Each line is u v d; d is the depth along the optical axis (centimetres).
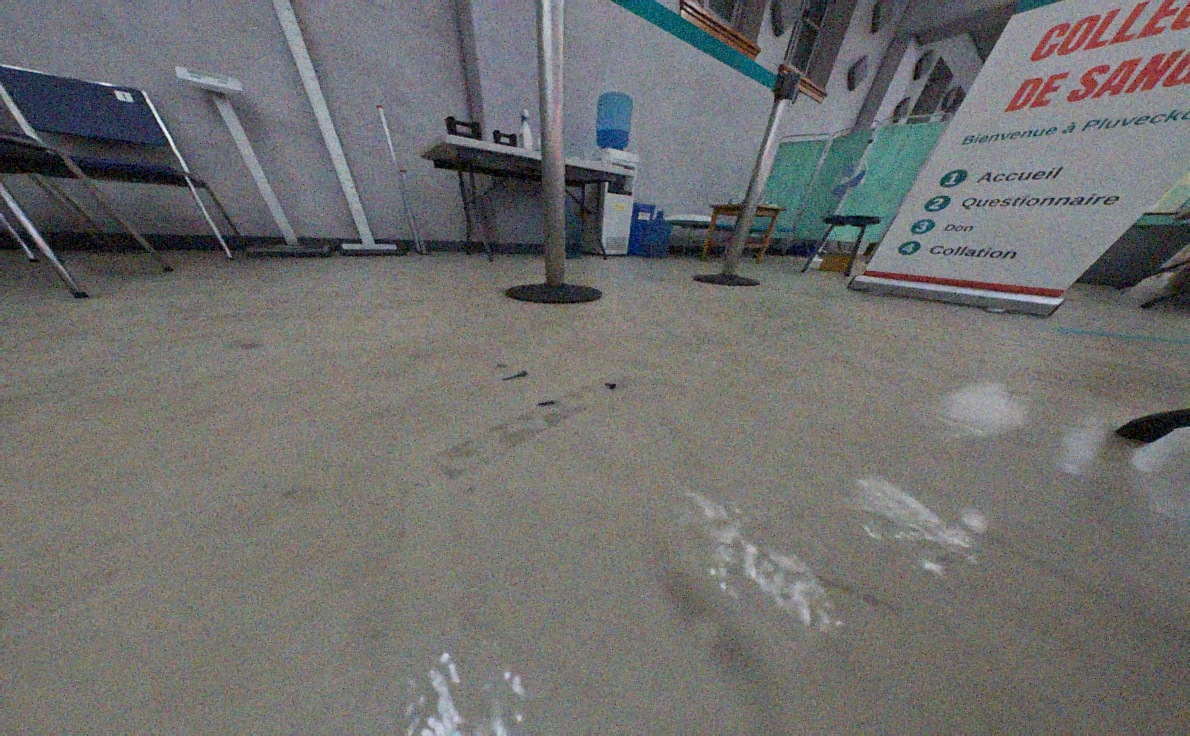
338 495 25.5
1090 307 137.6
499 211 231.4
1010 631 18.7
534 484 27.6
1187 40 81.8
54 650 15.8
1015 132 105.8
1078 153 98.4
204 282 97.8
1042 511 27.5
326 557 20.8
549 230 92.8
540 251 265.5
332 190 191.9
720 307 100.3
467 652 16.5
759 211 243.9
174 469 27.2
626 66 245.9
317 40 160.1
